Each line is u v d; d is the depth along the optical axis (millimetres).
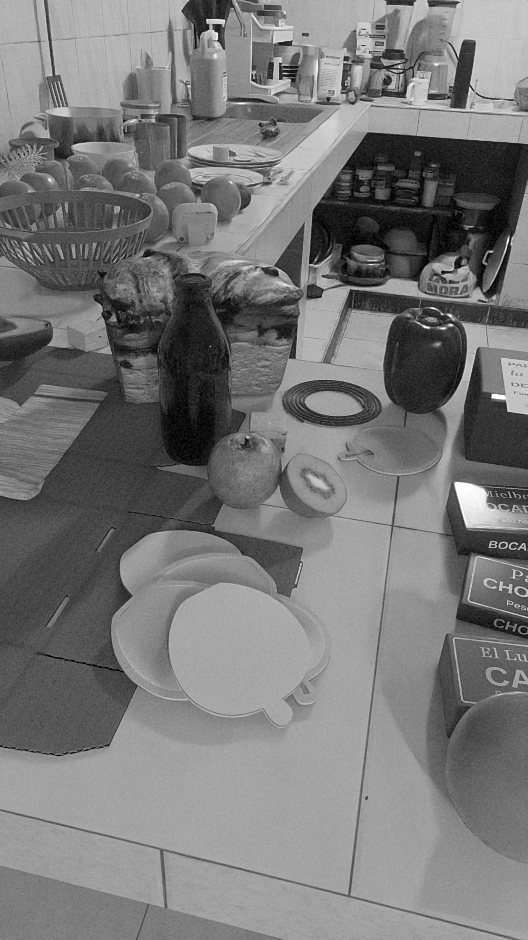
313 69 3131
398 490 632
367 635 485
